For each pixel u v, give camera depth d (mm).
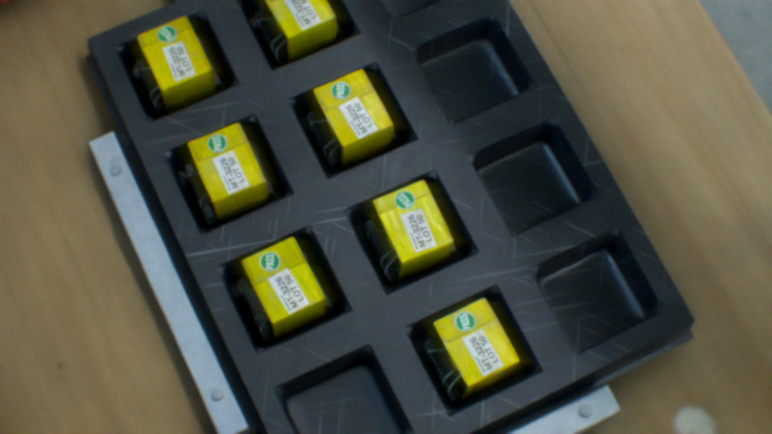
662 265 613
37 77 662
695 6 689
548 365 595
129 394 607
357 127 618
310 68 643
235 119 632
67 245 632
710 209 649
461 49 671
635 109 666
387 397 604
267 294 588
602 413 599
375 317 600
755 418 612
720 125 665
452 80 665
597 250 634
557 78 671
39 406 604
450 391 599
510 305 604
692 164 657
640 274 614
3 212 636
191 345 604
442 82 665
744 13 1604
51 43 669
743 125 665
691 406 613
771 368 621
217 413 593
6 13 675
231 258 608
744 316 630
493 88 664
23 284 624
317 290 590
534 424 596
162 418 604
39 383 607
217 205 608
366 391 608
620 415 611
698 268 638
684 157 658
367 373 611
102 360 612
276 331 598
